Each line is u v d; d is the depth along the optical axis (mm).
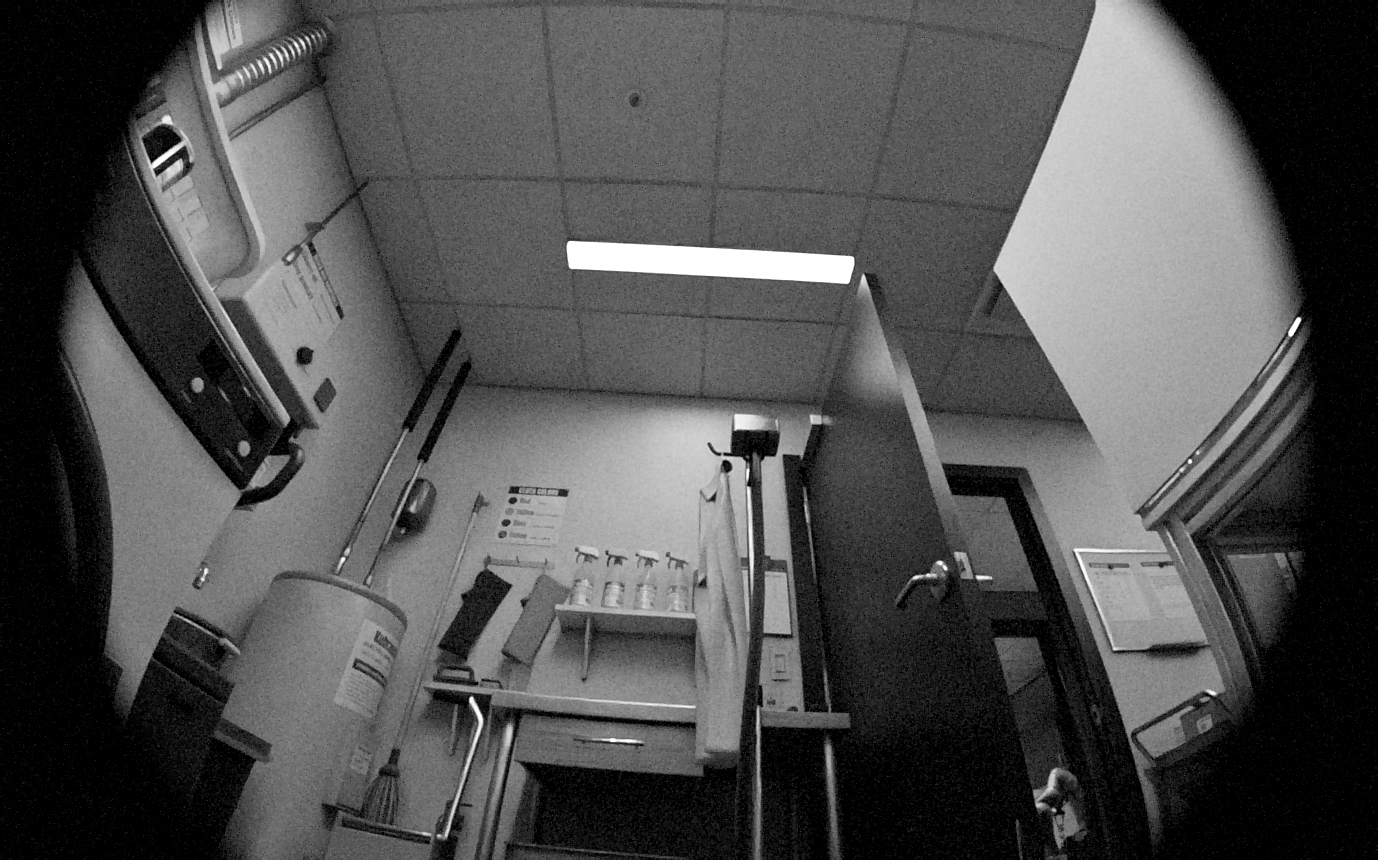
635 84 1865
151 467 541
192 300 581
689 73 1831
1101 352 845
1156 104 697
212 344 619
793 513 2443
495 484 2526
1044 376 2712
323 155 1940
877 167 2033
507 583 2191
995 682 938
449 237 2333
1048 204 995
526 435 2735
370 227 2310
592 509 2449
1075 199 912
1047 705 5204
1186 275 666
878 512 1568
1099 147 841
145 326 517
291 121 1738
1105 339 836
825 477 2196
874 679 1493
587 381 2918
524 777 1724
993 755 877
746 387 2883
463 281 2495
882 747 1380
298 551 1967
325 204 1991
